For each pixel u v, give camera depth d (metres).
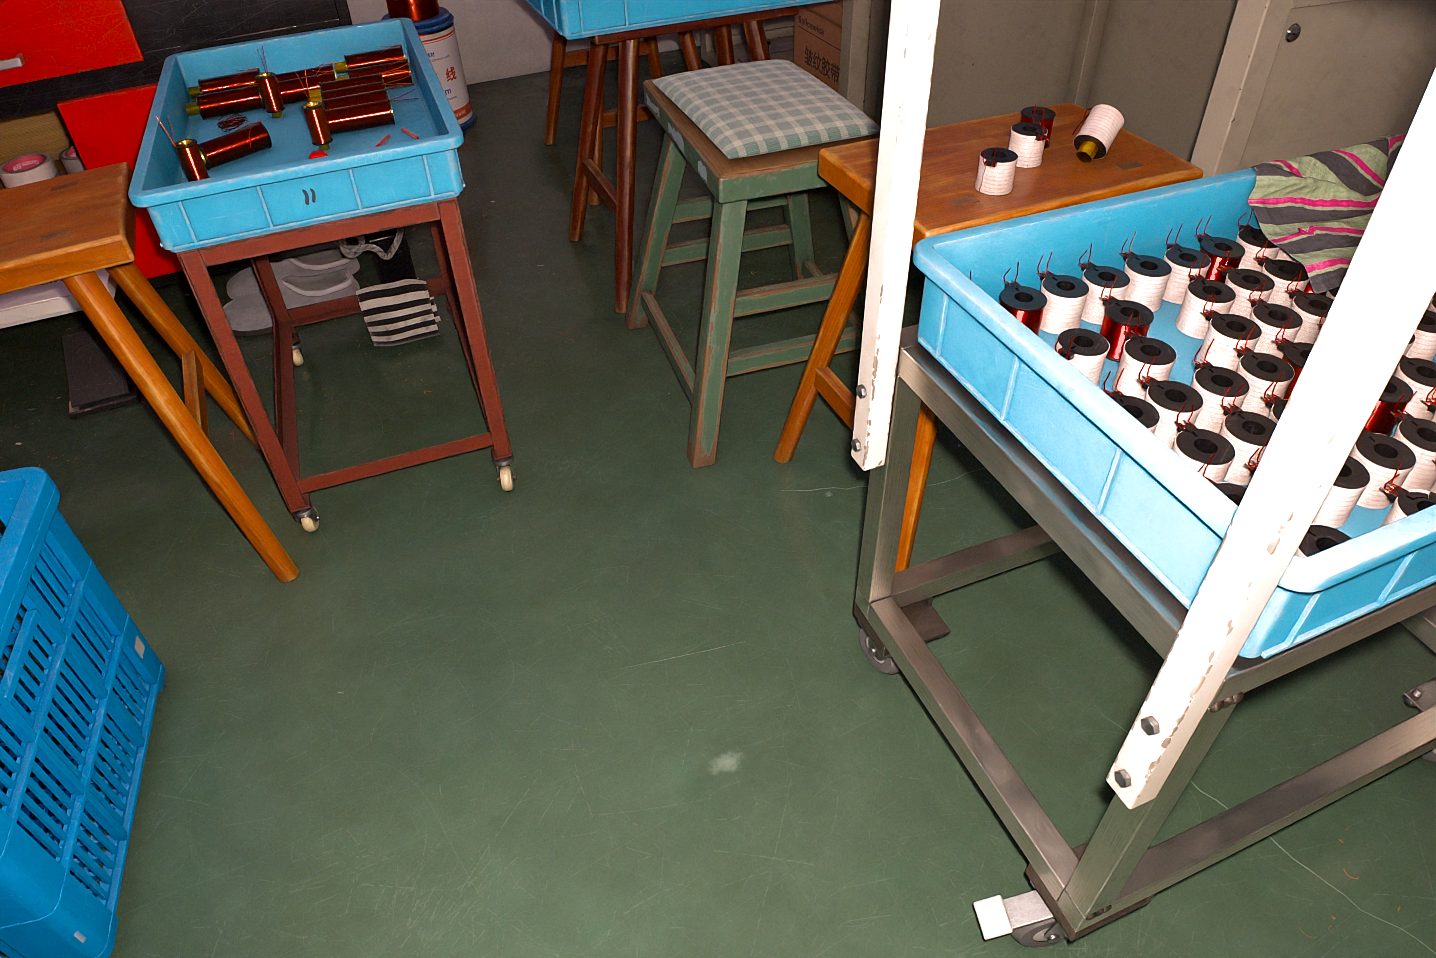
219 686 1.185
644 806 1.048
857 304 1.823
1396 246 0.363
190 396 1.260
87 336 1.662
